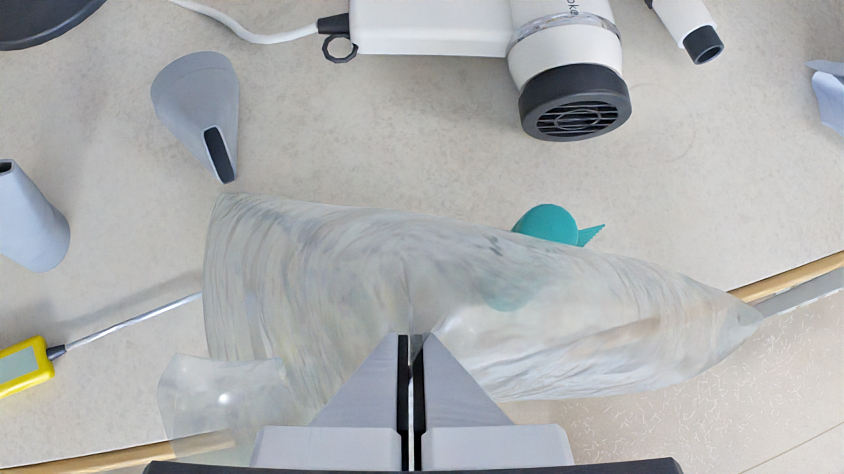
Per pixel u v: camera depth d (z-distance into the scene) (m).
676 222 0.514
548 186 0.514
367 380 0.127
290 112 0.516
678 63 0.552
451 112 0.524
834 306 1.354
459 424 0.112
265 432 0.101
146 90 0.513
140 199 0.490
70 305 0.466
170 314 0.470
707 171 0.527
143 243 0.482
